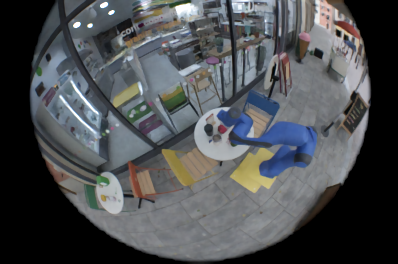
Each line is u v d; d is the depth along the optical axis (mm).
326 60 2461
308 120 1346
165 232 488
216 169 1302
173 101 1511
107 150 1615
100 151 1376
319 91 1662
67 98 961
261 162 789
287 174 891
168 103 1480
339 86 1387
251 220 542
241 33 4277
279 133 358
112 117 2548
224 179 1162
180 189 1086
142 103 1508
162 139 1692
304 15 3086
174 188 1145
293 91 1955
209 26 3269
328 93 1484
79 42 2304
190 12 9687
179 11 9582
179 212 825
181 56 2738
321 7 11627
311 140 261
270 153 822
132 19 6614
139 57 6156
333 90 1445
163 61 4593
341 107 1002
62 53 1171
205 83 1947
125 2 2441
